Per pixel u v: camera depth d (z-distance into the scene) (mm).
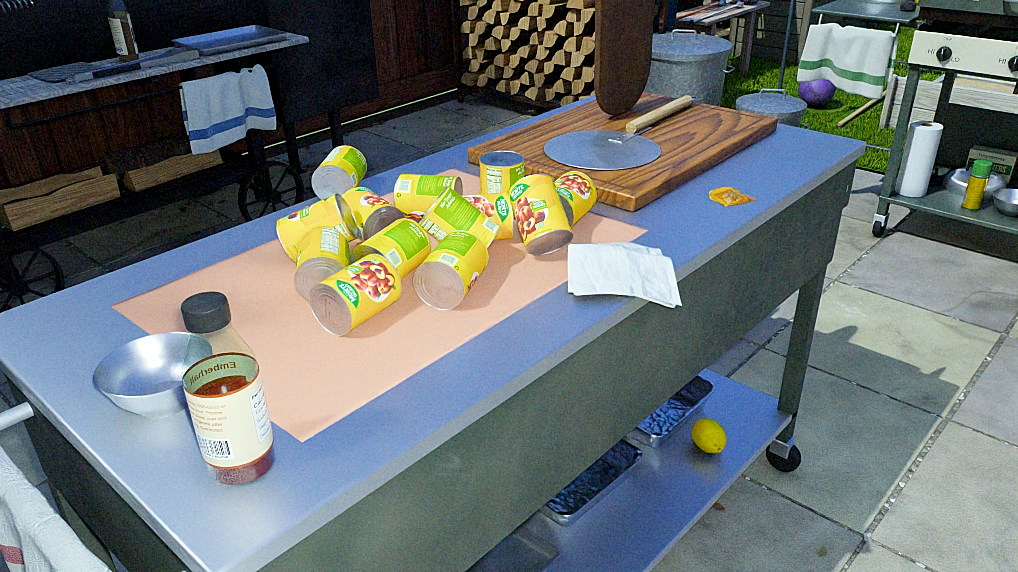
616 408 1244
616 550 1639
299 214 1207
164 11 2859
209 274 1225
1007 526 1926
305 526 788
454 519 1008
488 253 1265
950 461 2127
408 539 948
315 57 3435
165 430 901
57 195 2942
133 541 967
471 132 4593
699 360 1427
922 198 3185
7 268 2787
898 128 3071
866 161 4022
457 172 1574
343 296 1025
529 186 1221
